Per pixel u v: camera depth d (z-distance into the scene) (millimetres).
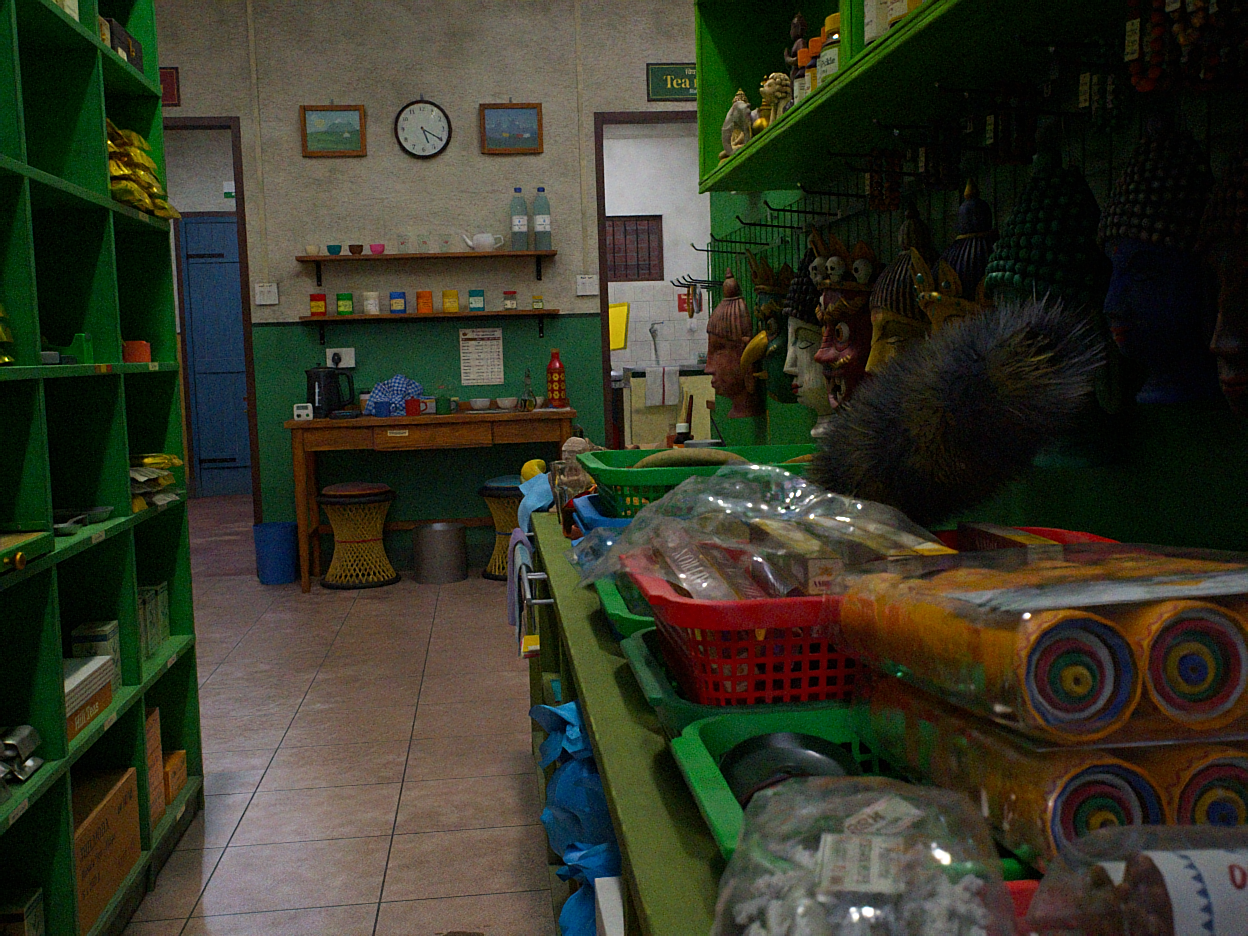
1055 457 1176
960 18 1113
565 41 5999
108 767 2480
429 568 5718
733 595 830
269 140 5897
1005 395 881
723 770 735
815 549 860
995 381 894
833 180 2098
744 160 1899
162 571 2897
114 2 2793
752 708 802
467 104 5975
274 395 5989
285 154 5909
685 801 878
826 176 2139
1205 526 1050
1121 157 1162
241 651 4538
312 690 3973
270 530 5819
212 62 5845
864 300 1721
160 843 2564
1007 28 1155
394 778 3122
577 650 1327
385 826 2807
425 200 5990
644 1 6022
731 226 2959
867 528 957
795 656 807
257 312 5952
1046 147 1169
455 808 2902
